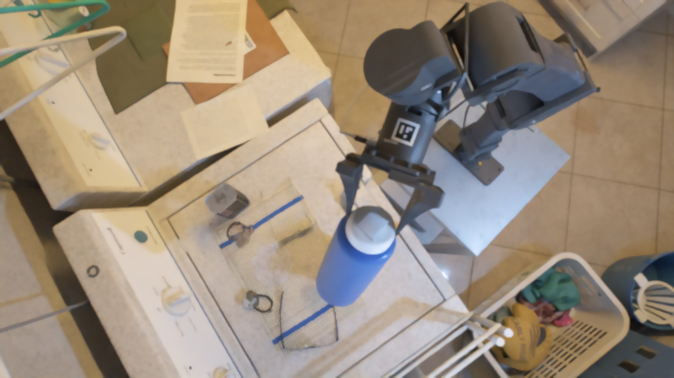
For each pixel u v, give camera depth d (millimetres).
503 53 312
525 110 521
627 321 1436
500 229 888
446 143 918
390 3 1997
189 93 950
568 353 1509
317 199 895
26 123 759
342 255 448
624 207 1779
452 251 1051
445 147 918
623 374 1372
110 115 945
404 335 836
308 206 890
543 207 1788
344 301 559
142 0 995
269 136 925
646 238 1752
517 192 903
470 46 329
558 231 1767
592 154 1828
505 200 900
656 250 1741
